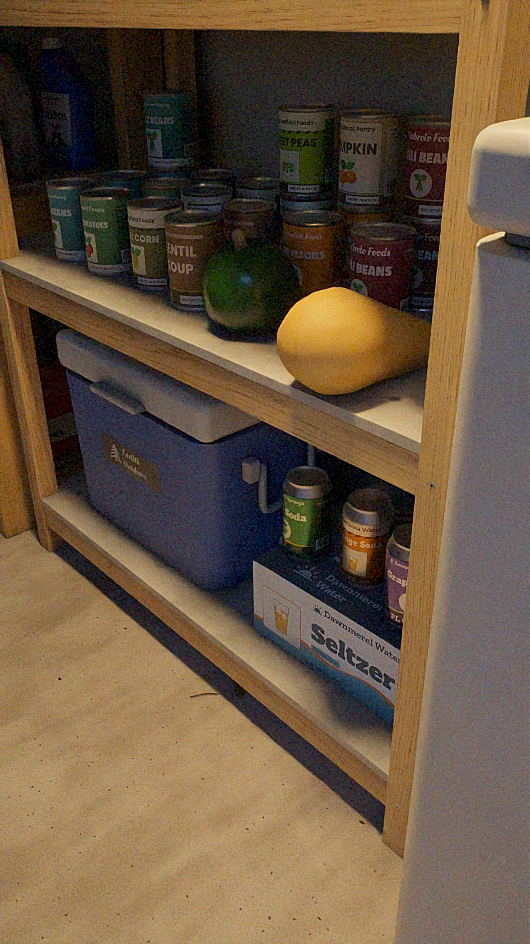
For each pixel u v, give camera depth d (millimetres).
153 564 1316
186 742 1151
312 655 1090
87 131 1478
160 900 948
